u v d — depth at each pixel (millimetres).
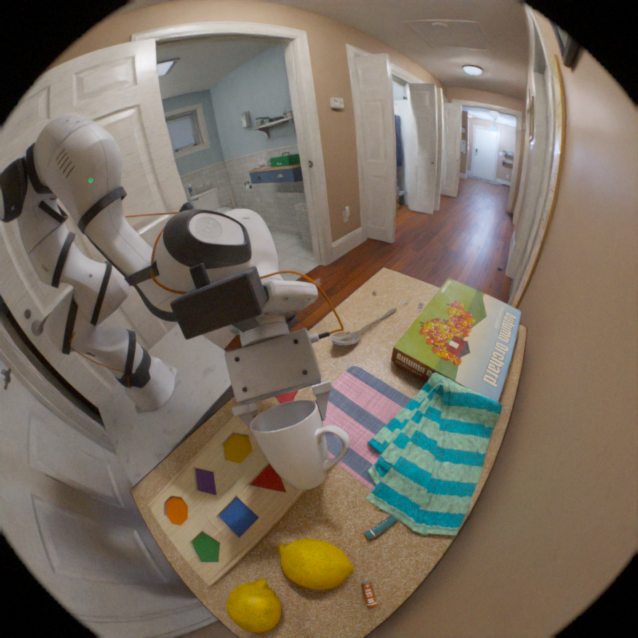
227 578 198
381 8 453
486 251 2189
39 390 439
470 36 525
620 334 108
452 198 3802
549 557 57
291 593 186
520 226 1492
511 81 1120
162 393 535
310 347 284
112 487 611
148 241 847
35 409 381
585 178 203
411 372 435
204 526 255
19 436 213
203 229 219
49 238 190
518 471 226
